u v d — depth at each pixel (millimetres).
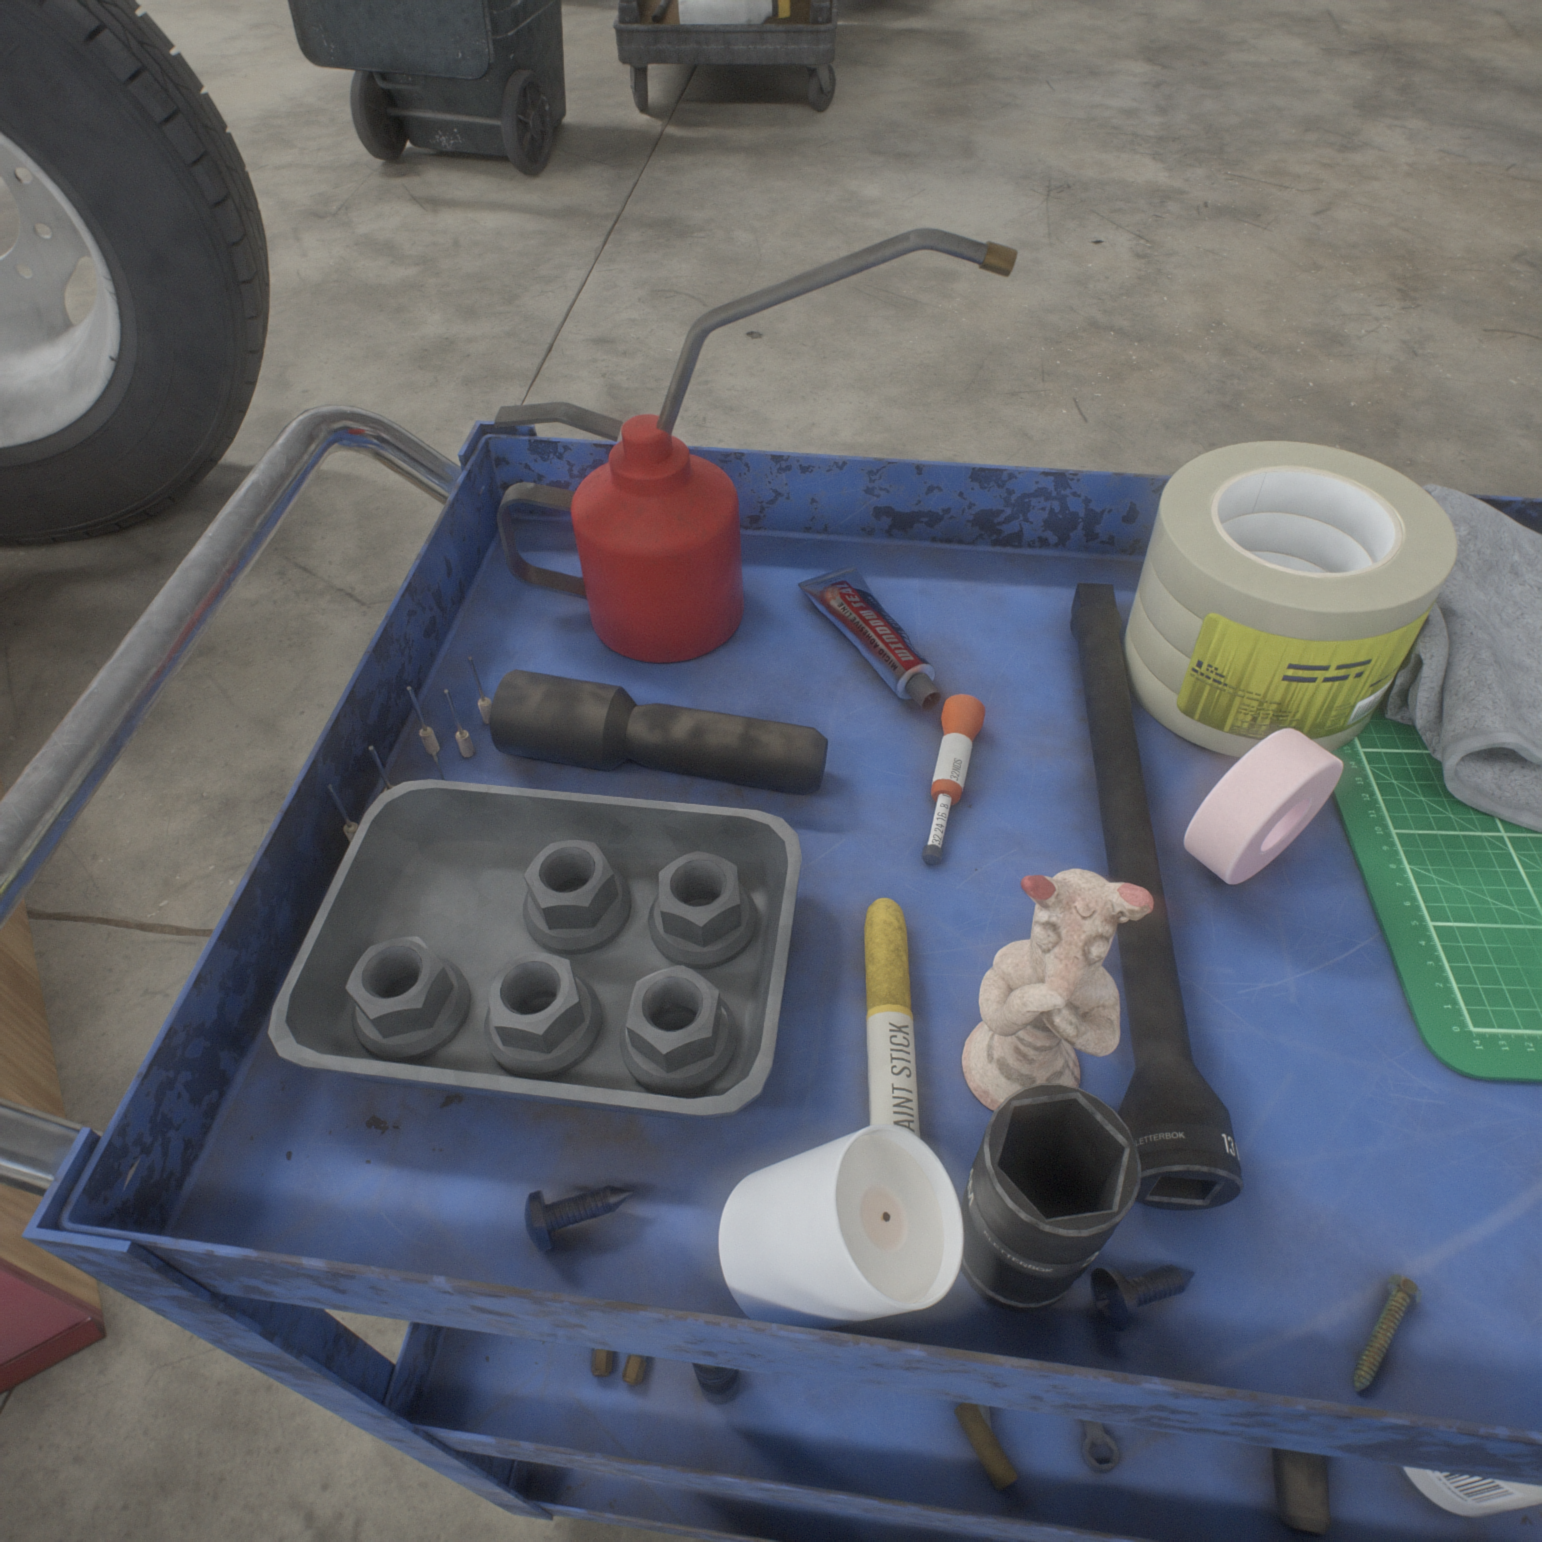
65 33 1432
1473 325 2418
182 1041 394
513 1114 420
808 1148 409
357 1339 573
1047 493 606
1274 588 463
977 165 3037
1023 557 633
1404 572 465
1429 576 463
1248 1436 338
